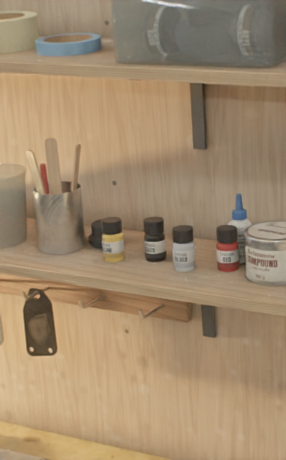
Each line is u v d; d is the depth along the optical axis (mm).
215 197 1864
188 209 1896
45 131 1989
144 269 1778
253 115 1786
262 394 1937
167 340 1999
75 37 1807
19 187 2054
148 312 1918
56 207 1839
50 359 2143
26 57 1740
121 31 1855
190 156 1864
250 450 1984
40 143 2002
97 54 1727
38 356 2073
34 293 2031
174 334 1988
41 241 1872
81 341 2094
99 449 2102
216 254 1822
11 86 1995
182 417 2034
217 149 1836
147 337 2018
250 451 1985
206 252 1833
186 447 2051
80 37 1804
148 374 2042
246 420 1969
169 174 1894
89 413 2137
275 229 1700
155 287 1709
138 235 1932
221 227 1741
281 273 1671
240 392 1958
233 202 1851
